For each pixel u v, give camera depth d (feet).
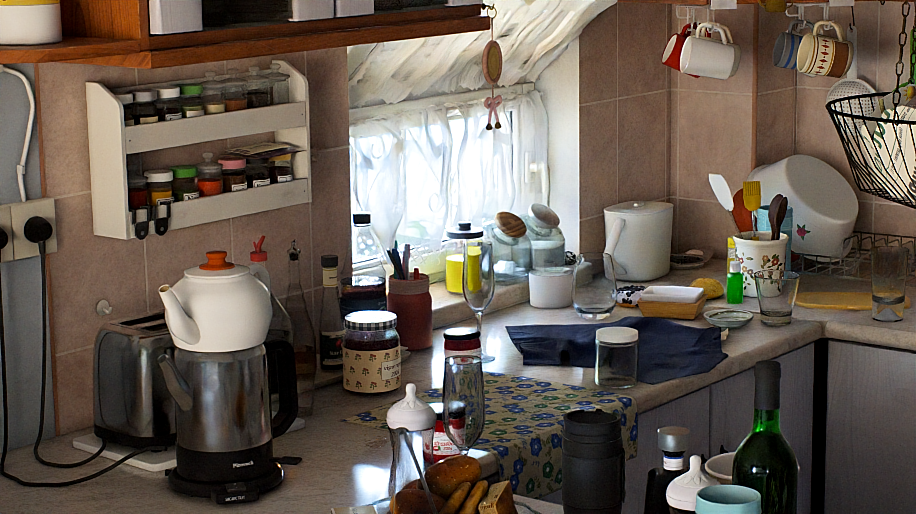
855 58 13.675
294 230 11.092
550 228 12.989
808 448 12.288
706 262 14.023
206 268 8.725
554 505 8.623
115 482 9.056
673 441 7.647
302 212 11.129
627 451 10.357
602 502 8.061
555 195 13.510
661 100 14.096
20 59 8.221
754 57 13.692
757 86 13.740
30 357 9.641
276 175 10.704
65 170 9.686
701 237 14.231
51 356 9.744
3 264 9.440
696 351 11.299
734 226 14.036
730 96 13.876
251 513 8.578
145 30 8.659
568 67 13.257
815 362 12.302
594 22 13.291
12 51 8.210
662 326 11.825
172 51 8.716
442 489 7.951
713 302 12.697
